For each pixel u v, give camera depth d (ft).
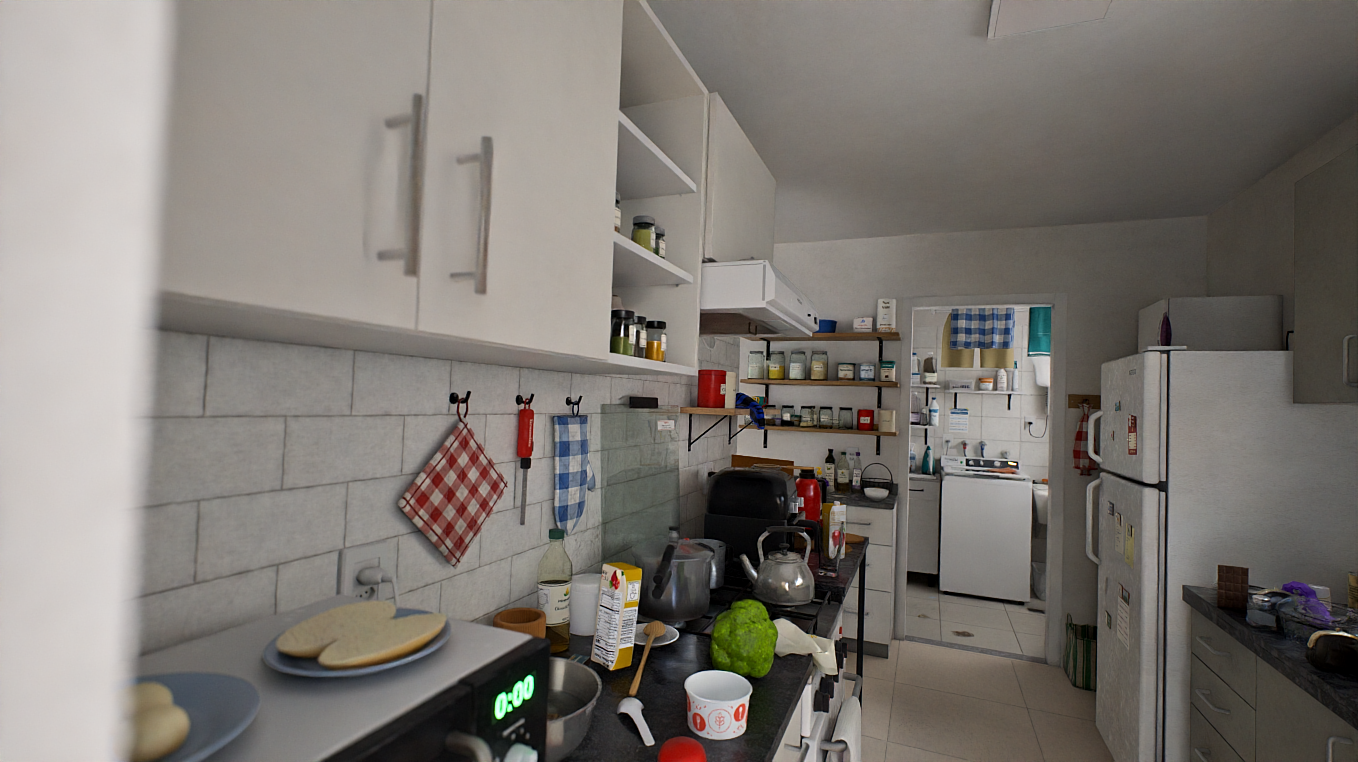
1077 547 11.264
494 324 2.361
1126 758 7.333
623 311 3.953
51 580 0.285
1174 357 6.918
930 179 9.513
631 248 3.649
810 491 8.196
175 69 1.352
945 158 8.701
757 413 7.503
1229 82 6.485
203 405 2.378
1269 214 8.757
